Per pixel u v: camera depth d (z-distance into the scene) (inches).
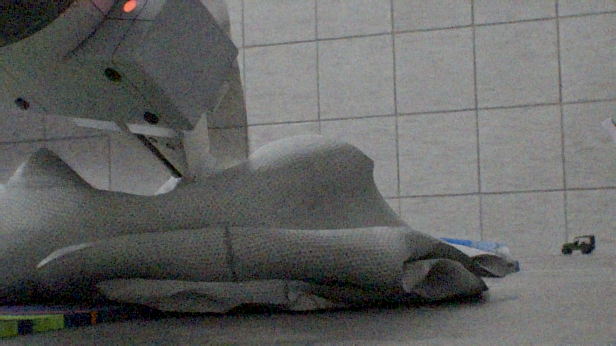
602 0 84.26
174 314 17.53
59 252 16.83
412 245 17.11
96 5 17.04
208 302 16.85
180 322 15.63
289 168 18.18
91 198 17.79
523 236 85.57
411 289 17.01
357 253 16.53
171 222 17.39
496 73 86.69
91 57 16.88
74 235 17.65
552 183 85.00
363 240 16.69
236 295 16.65
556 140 85.02
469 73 87.38
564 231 84.58
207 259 16.72
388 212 22.31
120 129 19.29
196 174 20.55
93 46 16.95
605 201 83.68
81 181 18.51
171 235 16.88
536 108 85.60
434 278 17.90
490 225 86.43
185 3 16.99
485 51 87.03
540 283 24.32
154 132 18.78
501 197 86.23
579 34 84.73
